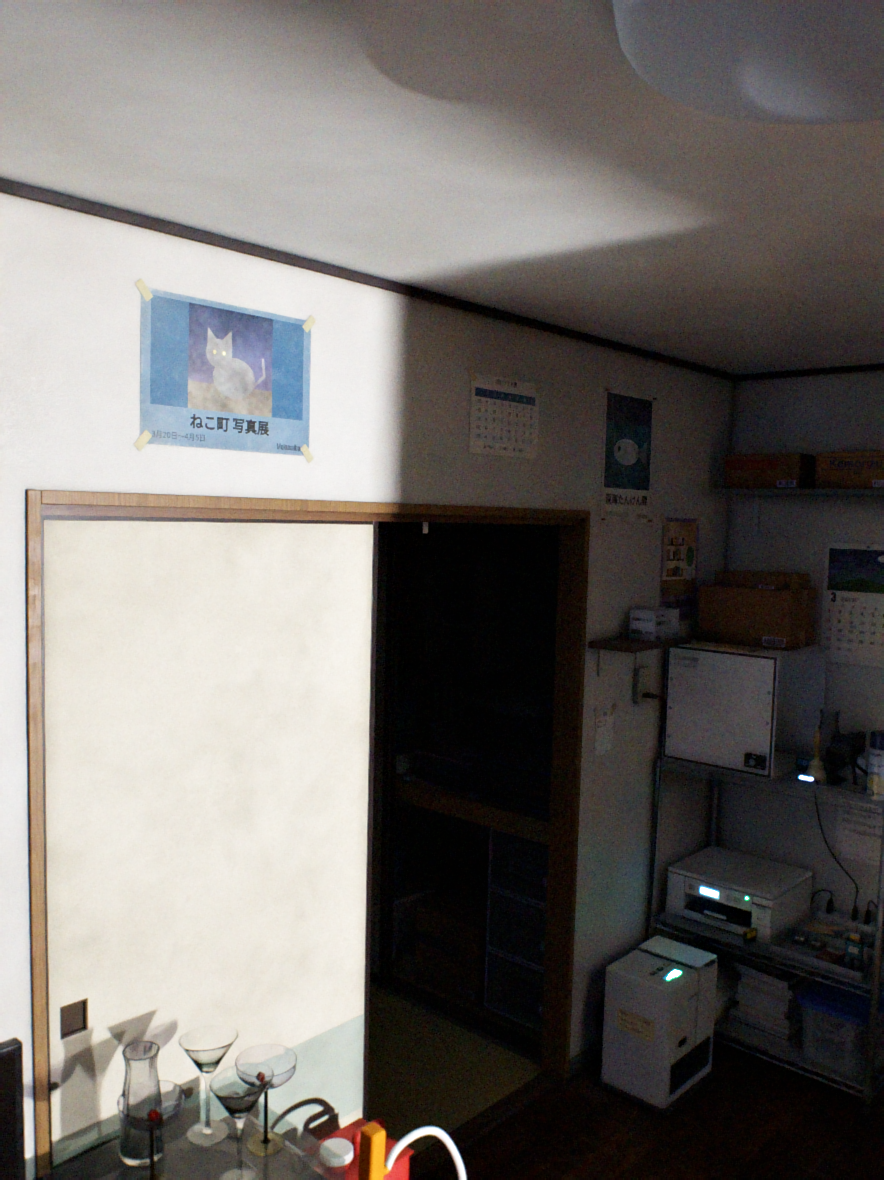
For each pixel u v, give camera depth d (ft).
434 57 3.889
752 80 3.301
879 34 2.947
